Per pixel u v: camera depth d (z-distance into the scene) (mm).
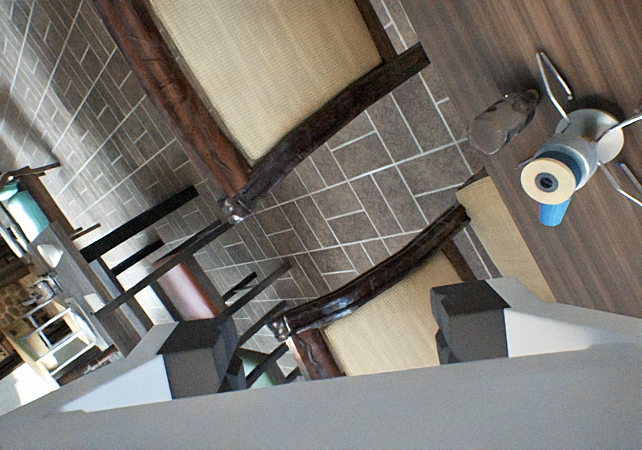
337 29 869
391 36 1567
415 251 1016
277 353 2504
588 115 514
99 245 2681
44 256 2617
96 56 2947
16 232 4262
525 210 649
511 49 555
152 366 83
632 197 529
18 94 4219
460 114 638
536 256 676
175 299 2764
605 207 580
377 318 992
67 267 2727
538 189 487
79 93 3391
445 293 92
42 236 2725
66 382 5748
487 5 548
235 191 807
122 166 3574
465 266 1094
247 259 3045
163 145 2984
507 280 93
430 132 1657
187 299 2651
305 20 847
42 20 3165
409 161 1782
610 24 486
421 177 1784
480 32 568
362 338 978
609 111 524
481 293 89
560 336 73
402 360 1003
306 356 952
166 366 86
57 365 5367
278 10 830
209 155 800
